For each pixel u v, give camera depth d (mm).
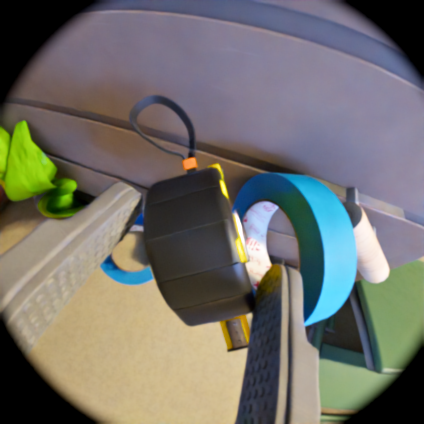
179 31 109
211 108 148
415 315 390
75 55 139
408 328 361
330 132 133
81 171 312
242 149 171
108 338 495
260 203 177
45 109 209
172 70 131
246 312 93
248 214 193
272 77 116
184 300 81
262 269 201
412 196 149
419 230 176
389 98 101
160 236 78
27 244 52
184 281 78
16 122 249
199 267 77
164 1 98
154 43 119
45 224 59
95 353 475
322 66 102
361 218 131
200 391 458
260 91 126
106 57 135
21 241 52
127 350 487
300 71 108
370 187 158
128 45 124
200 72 127
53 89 177
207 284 78
